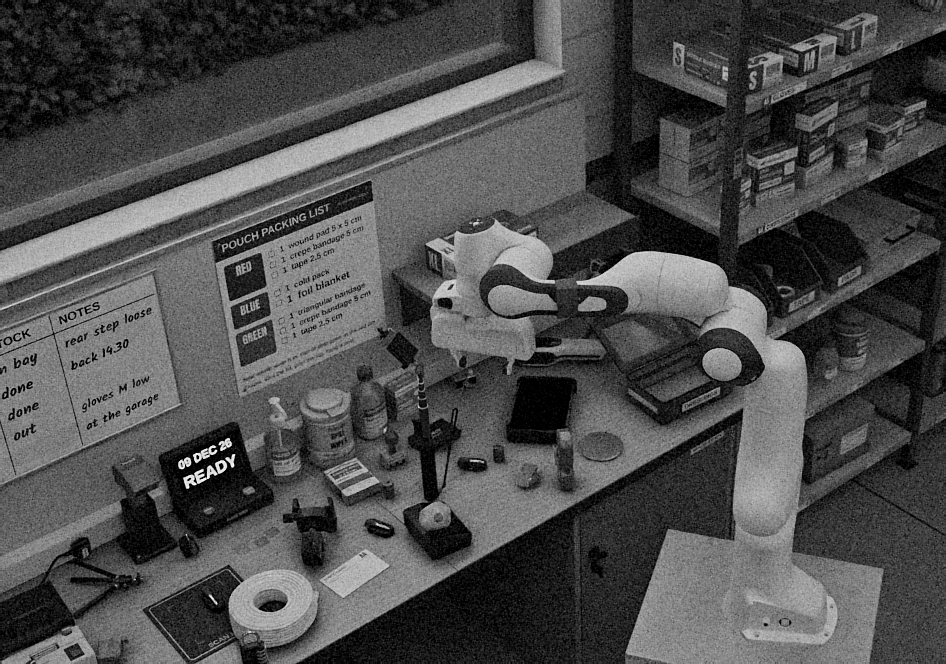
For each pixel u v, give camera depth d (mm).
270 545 2950
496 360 3480
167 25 7361
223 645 2712
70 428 2846
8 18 6822
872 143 3601
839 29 3315
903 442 4284
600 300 2412
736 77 3085
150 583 2874
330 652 2709
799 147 3457
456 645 3634
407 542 2934
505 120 3239
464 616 3720
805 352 4096
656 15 3467
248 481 3080
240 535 2983
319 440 3109
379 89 3203
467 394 3366
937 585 3939
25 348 2705
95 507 2978
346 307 3177
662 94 3601
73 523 2951
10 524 2862
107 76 7333
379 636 3677
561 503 3010
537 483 3071
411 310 3253
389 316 3277
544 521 2967
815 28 3367
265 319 3046
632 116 3565
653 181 3587
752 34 3312
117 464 2850
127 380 2883
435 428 3231
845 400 4172
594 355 3409
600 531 3184
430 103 3215
